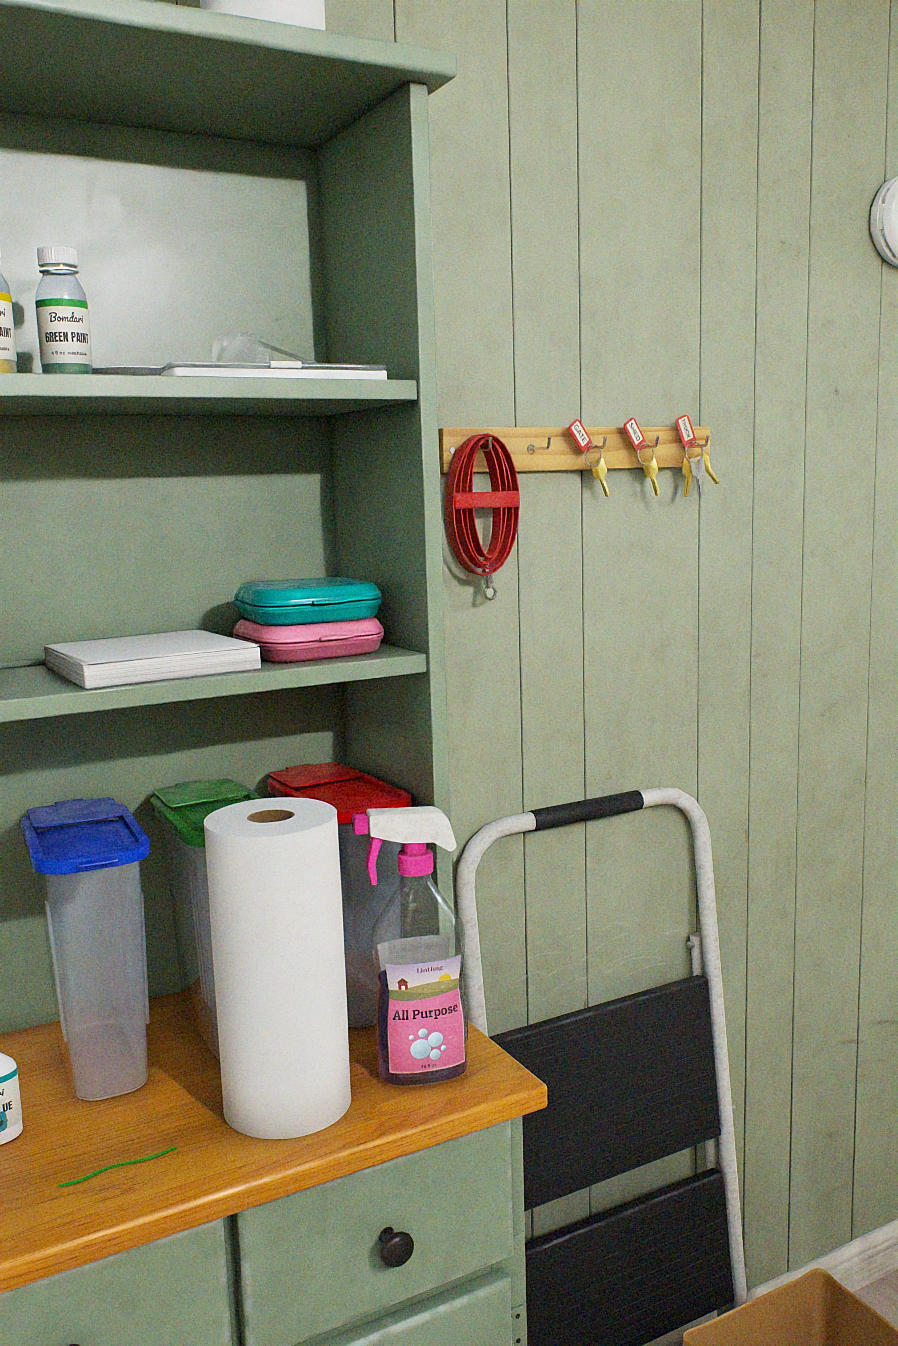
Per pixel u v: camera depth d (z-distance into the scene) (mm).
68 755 1196
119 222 1150
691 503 1583
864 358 1706
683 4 1468
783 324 1621
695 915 1691
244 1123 996
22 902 1193
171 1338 924
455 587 1420
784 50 1557
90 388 944
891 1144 1988
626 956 1636
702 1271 1634
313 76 1019
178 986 1289
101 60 966
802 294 1630
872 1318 1539
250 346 1128
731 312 1573
